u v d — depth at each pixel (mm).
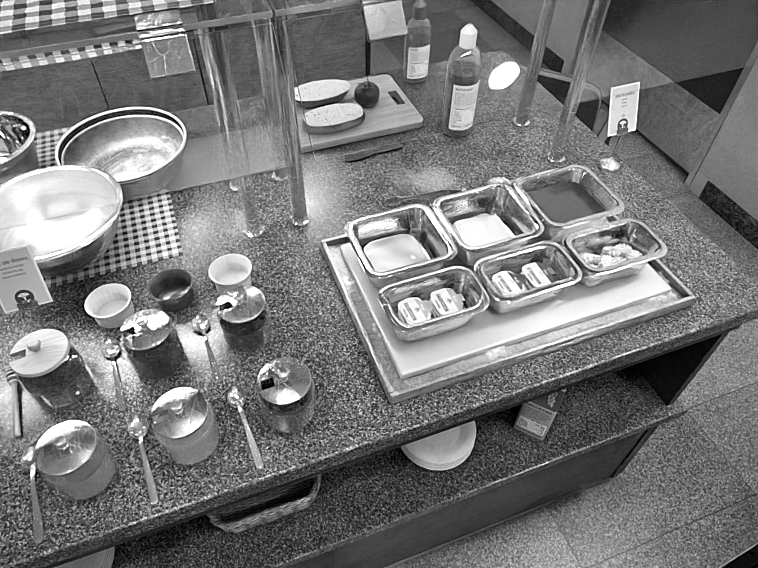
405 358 962
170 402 816
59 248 1169
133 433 900
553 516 1674
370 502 1242
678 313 1064
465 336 992
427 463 1265
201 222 1228
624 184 1313
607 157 1365
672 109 2703
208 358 998
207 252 1168
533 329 1002
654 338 1026
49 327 1029
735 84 2304
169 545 1183
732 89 2388
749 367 2014
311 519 1218
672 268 1139
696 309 1070
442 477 1278
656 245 1052
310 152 1394
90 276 1123
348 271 1117
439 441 1291
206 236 1199
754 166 2322
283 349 1010
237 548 1179
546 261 1065
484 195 1158
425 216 1111
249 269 1083
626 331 1036
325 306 1075
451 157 1380
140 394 950
